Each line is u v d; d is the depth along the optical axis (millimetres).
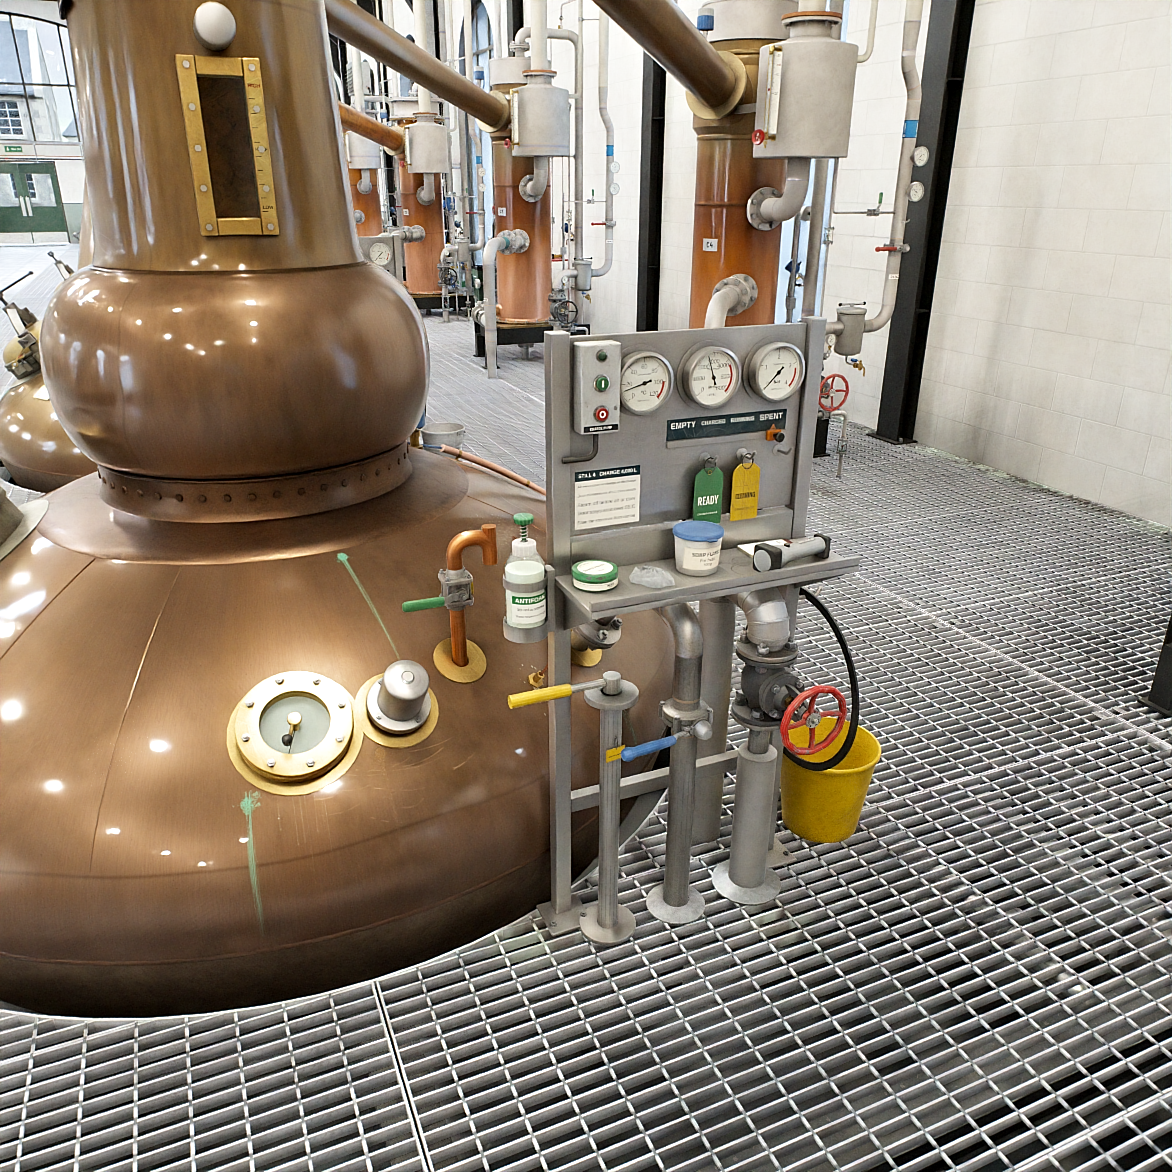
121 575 2404
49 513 2737
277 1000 2229
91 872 1990
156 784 2052
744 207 5663
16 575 2478
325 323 2456
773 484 2147
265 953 2093
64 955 2038
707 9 4972
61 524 2640
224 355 2346
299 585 2406
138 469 2514
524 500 3191
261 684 2137
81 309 2399
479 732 2293
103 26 2259
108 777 2056
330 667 2262
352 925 2131
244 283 2398
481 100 8281
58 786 2050
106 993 2125
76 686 2179
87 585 2389
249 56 2316
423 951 2319
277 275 2451
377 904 2129
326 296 2481
